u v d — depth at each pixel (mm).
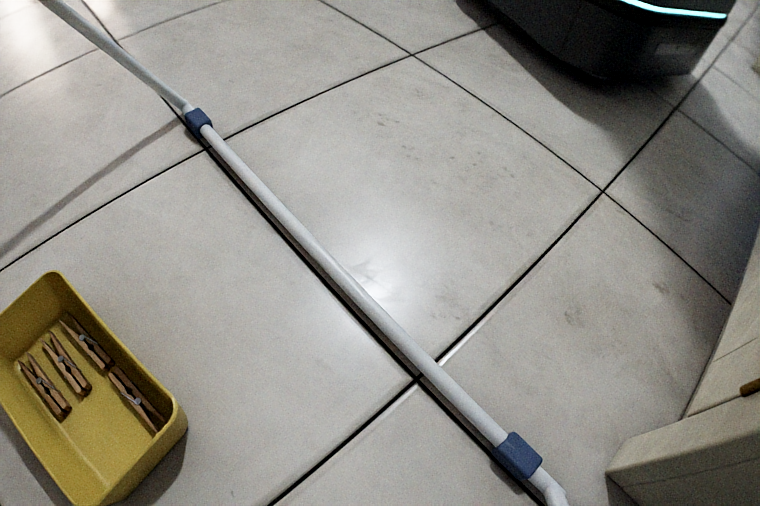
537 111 586
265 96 540
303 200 448
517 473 302
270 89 549
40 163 443
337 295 392
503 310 399
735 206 535
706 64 814
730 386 239
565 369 371
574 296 416
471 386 355
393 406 340
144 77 422
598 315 406
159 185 441
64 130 477
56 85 529
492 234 449
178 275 384
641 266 448
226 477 293
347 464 310
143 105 513
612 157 551
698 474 230
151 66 564
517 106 586
